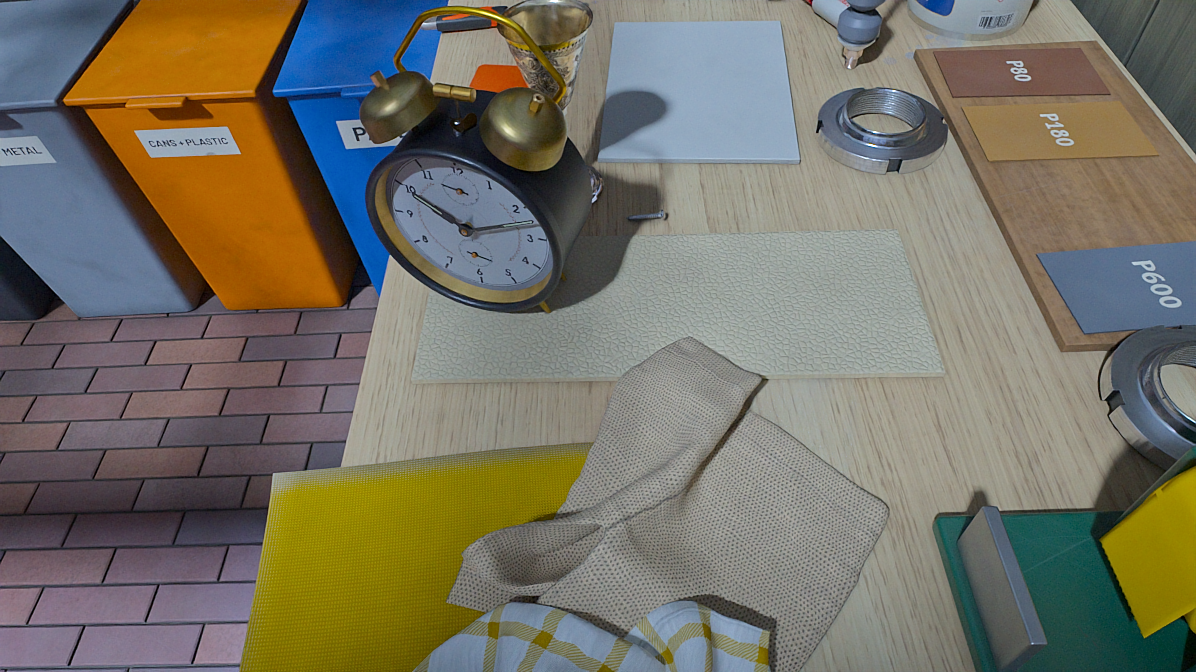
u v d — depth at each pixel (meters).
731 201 0.551
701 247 0.517
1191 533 0.296
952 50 0.644
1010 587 0.317
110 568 1.371
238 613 1.305
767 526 0.389
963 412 0.428
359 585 0.383
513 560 0.367
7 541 1.417
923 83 0.630
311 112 1.326
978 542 0.344
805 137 0.593
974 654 0.341
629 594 0.353
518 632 0.340
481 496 0.410
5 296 1.705
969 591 0.353
